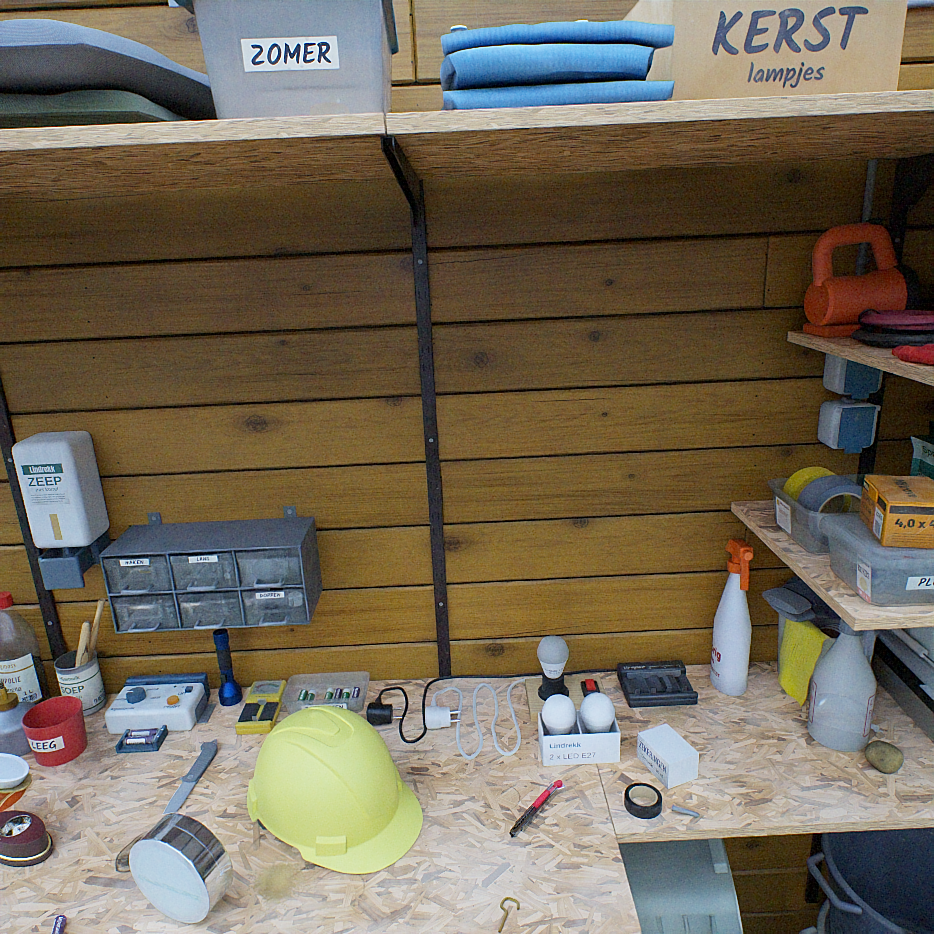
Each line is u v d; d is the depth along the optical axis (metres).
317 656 1.497
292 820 1.050
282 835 1.068
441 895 1.005
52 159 0.754
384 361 1.317
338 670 1.508
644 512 1.417
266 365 1.315
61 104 0.739
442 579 1.438
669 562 1.450
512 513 1.412
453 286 1.280
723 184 1.238
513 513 1.412
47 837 1.105
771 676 1.457
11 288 1.266
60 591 1.442
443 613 1.461
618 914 0.965
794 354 1.328
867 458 1.380
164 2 1.147
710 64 0.838
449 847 1.083
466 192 1.233
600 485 1.398
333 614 1.469
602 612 1.480
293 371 1.319
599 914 0.966
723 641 1.380
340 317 1.292
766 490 1.408
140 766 1.283
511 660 1.510
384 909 0.987
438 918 0.971
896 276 1.187
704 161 1.113
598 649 1.506
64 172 0.878
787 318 1.309
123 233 1.242
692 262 1.276
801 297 1.298
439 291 1.282
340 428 1.353
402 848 1.077
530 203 1.241
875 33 0.835
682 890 1.401
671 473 1.394
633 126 0.701
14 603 1.450
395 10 1.151
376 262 1.265
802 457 1.390
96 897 1.026
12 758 1.091
